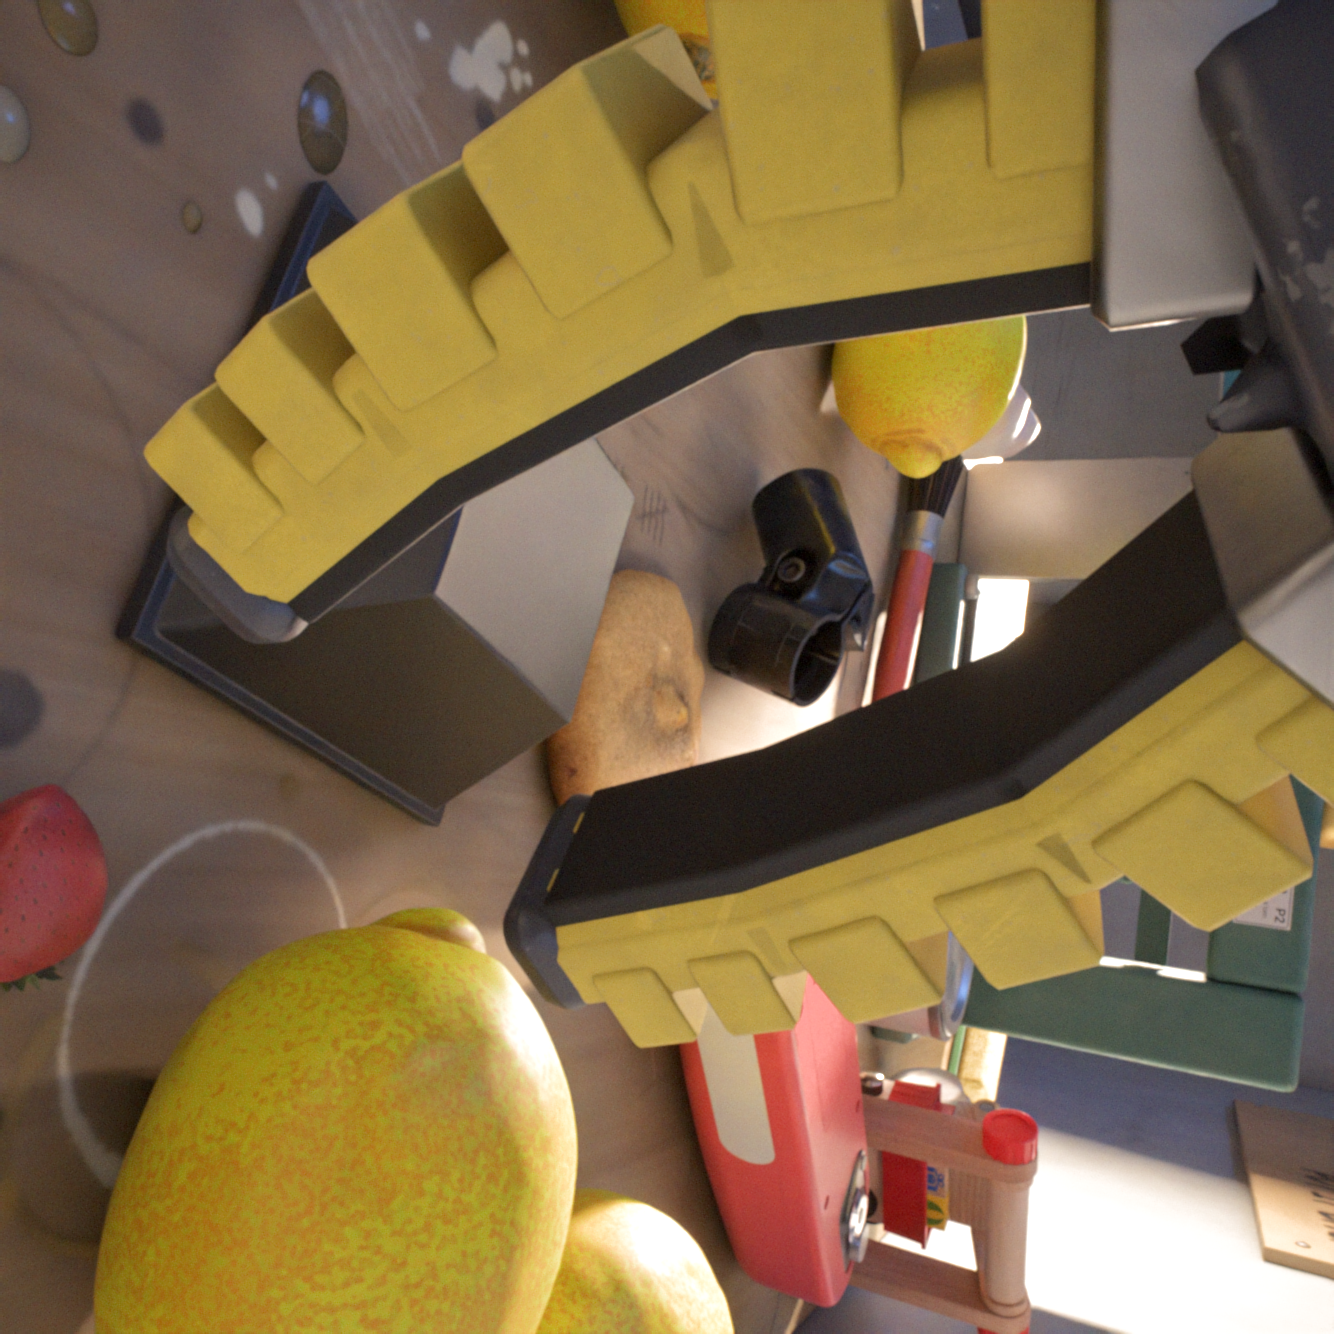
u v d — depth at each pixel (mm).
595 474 229
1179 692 79
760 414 422
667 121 75
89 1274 191
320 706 211
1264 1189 976
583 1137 347
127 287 181
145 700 191
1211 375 1926
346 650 196
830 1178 414
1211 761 80
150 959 196
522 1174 172
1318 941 1746
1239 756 79
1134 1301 690
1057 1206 874
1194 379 1937
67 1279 187
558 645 222
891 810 93
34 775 174
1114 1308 673
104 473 180
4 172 162
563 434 81
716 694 409
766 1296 525
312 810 229
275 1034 170
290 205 210
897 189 64
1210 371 81
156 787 194
